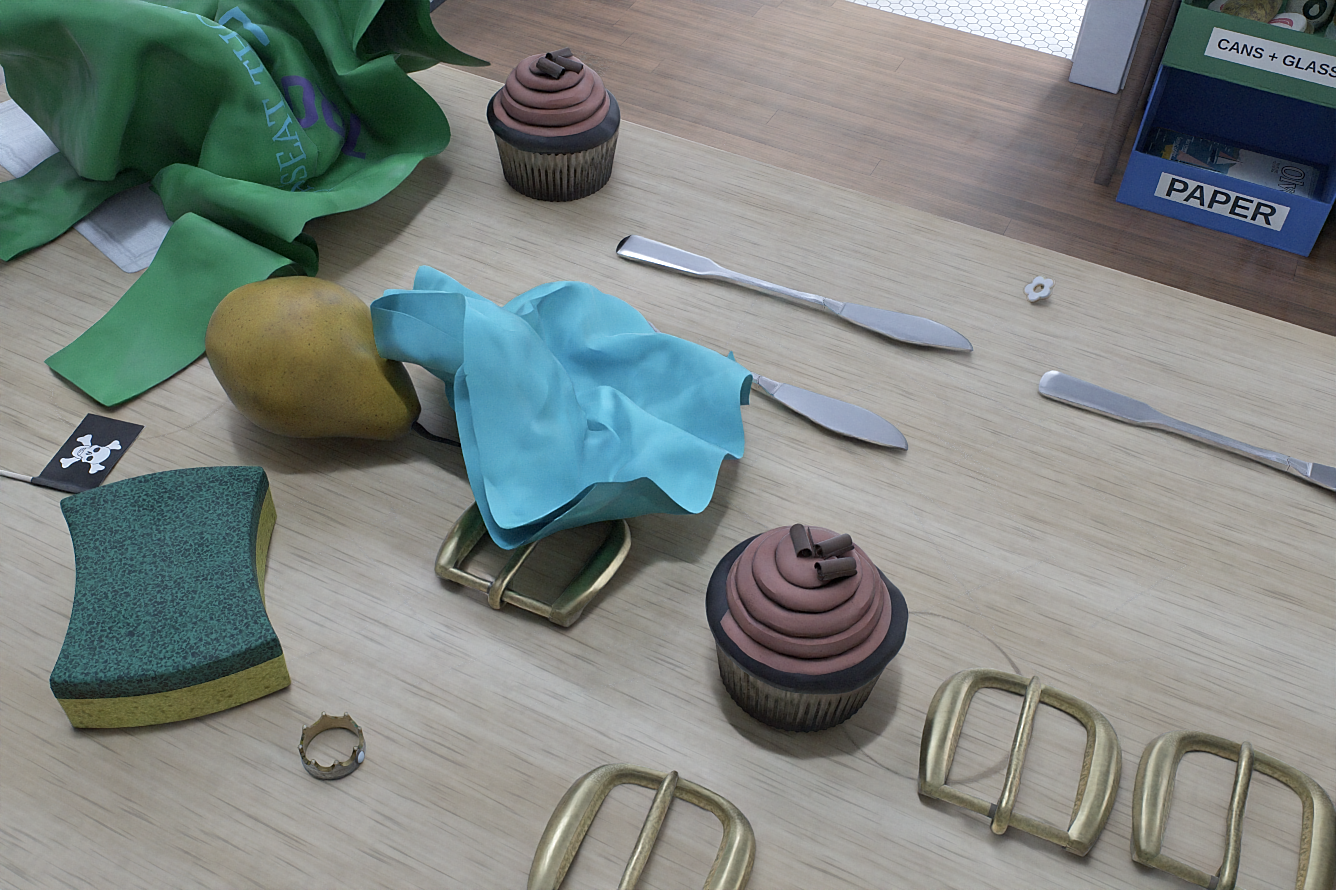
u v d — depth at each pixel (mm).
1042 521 511
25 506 500
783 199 653
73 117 593
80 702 422
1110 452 539
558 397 486
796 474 524
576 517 459
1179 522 513
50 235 610
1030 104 2416
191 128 610
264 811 416
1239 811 416
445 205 640
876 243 631
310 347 485
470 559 489
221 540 455
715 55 2500
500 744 436
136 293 567
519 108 618
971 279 614
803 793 427
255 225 575
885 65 2495
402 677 452
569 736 439
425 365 483
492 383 464
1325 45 1905
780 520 507
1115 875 411
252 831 411
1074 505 518
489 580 483
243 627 430
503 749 434
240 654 425
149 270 569
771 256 621
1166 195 2163
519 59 2467
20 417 532
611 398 519
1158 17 2022
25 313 576
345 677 452
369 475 517
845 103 2398
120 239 612
